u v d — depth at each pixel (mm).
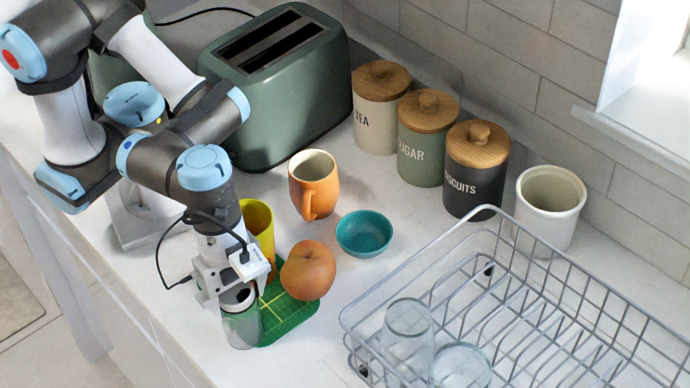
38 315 2316
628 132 1113
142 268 1257
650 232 1181
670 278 1195
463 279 1215
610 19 1038
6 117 1533
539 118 1239
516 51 1202
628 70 1142
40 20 958
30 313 2322
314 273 1143
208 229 958
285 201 1343
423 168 1313
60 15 971
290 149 1392
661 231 1162
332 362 1122
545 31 1136
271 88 1282
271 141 1347
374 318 1170
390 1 1377
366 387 1092
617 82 1138
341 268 1238
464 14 1249
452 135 1233
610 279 1199
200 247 994
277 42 1339
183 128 994
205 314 1189
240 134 1322
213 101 1025
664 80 1187
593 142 1176
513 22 1176
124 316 1548
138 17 1030
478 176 1212
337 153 1419
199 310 1195
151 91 1209
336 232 1242
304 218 1248
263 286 1100
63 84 1004
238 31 1366
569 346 1121
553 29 1123
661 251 1183
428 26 1332
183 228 1301
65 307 2015
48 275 1918
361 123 1371
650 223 1171
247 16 1734
